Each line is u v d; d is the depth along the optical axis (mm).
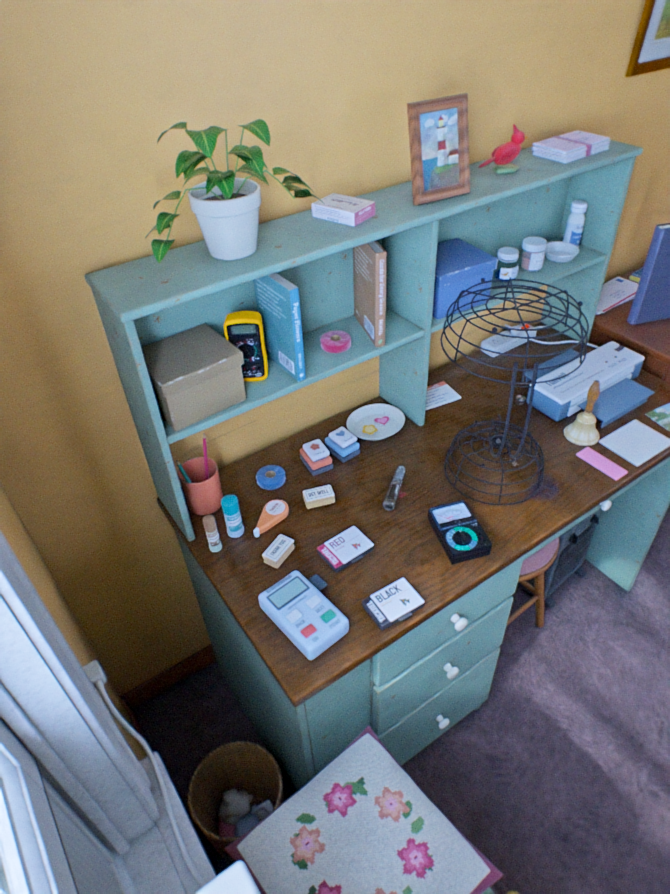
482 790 1612
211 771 1446
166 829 901
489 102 1386
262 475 1416
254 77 1064
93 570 1451
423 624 1189
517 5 1291
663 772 1625
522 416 1568
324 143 1207
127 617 1603
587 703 1775
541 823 1547
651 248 1668
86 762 727
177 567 1611
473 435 1394
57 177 973
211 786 1468
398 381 1550
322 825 1048
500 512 1325
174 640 1765
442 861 1004
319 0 1057
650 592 2049
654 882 1441
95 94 942
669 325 1795
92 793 769
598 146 1435
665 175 1941
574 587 2077
